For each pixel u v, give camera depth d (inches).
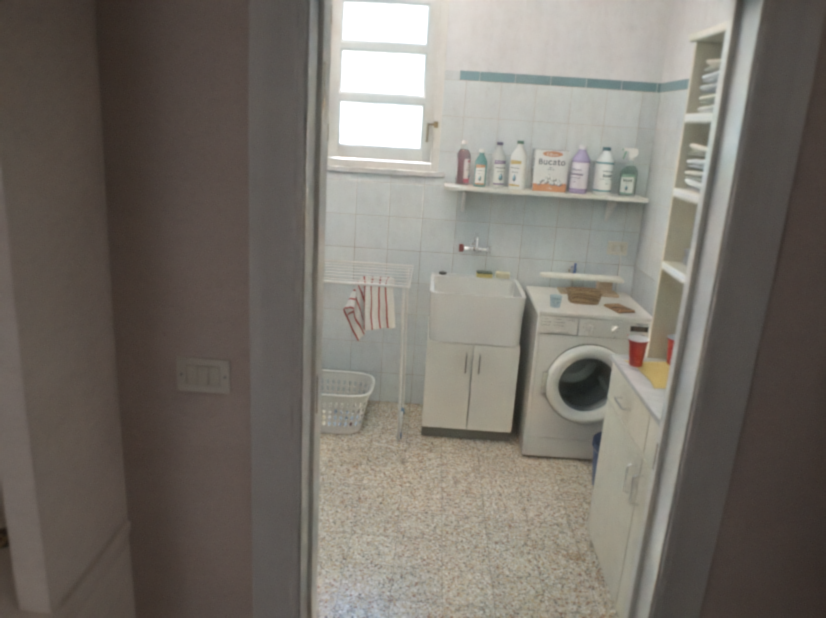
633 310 136.37
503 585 102.76
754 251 51.19
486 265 157.11
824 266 51.75
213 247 53.78
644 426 87.96
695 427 55.43
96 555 55.25
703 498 57.10
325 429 148.99
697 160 90.50
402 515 119.74
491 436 150.25
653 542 61.50
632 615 65.57
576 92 145.72
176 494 60.16
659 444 60.65
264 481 58.55
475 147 149.97
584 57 143.68
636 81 144.39
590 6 140.86
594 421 138.59
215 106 50.78
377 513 119.90
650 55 142.88
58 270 46.87
